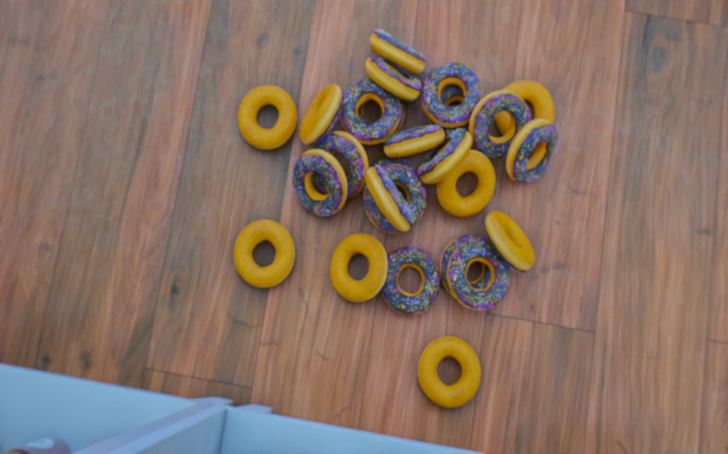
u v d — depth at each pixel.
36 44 1.069
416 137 0.932
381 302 1.001
